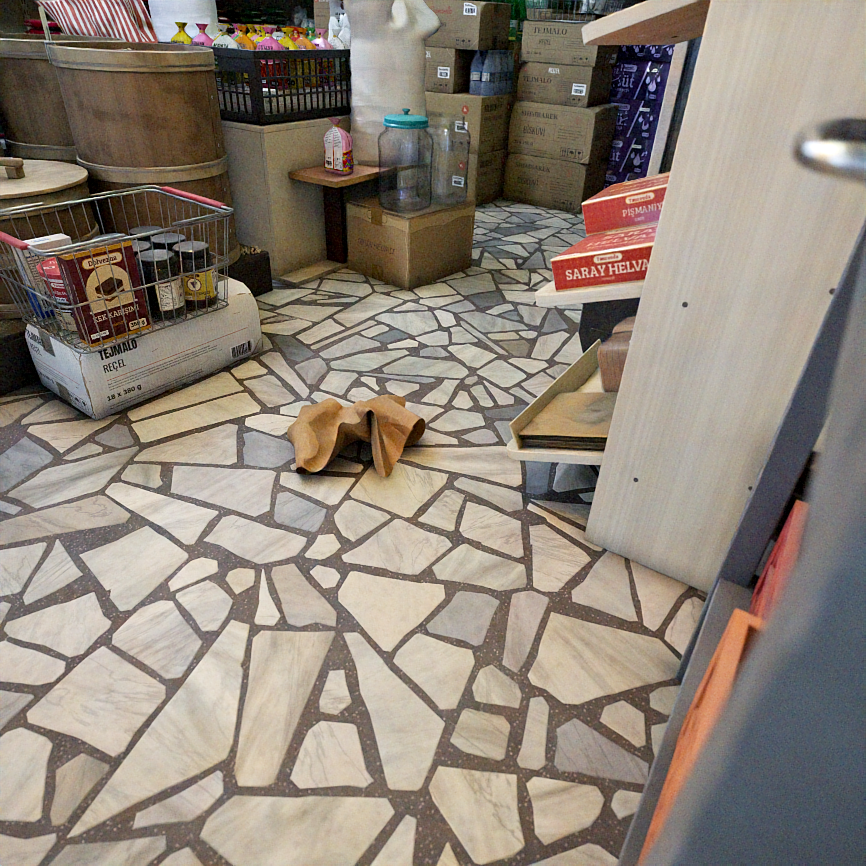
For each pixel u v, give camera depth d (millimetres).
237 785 703
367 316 1808
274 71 1740
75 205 1411
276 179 1856
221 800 689
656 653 875
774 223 699
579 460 1015
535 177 2919
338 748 742
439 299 1941
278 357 1570
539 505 1134
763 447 820
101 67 1368
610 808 700
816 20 603
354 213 2004
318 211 2050
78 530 1029
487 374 1544
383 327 1749
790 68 630
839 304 539
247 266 1823
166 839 654
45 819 665
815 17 603
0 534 1012
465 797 702
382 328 1743
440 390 1467
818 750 120
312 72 1871
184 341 1396
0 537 1007
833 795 123
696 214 738
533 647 876
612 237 938
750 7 626
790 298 724
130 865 632
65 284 1085
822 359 566
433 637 882
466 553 1023
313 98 1908
